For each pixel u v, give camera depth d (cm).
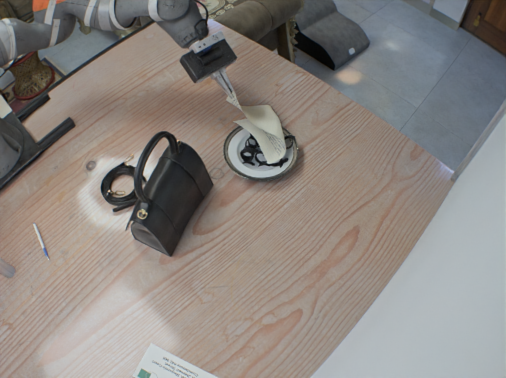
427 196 107.7
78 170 111.5
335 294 93.5
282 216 104.4
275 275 96.1
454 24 286.9
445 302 32.1
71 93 128.4
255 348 86.8
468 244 39.4
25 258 96.6
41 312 89.0
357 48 257.6
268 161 107.5
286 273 96.4
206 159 113.5
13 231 100.7
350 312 91.1
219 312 91.2
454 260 40.9
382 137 118.4
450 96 245.6
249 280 95.4
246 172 108.3
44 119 122.4
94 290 93.0
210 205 105.9
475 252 34.0
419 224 103.1
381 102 239.2
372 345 49.5
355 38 256.3
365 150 115.7
